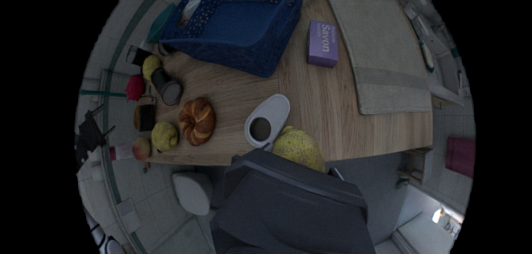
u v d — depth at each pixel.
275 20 0.106
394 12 0.122
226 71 0.227
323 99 0.207
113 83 0.269
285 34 0.169
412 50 0.134
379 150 0.198
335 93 0.202
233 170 0.073
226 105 0.234
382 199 1.027
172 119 0.263
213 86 0.234
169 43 0.134
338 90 0.201
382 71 0.169
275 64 0.199
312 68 0.203
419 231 0.656
